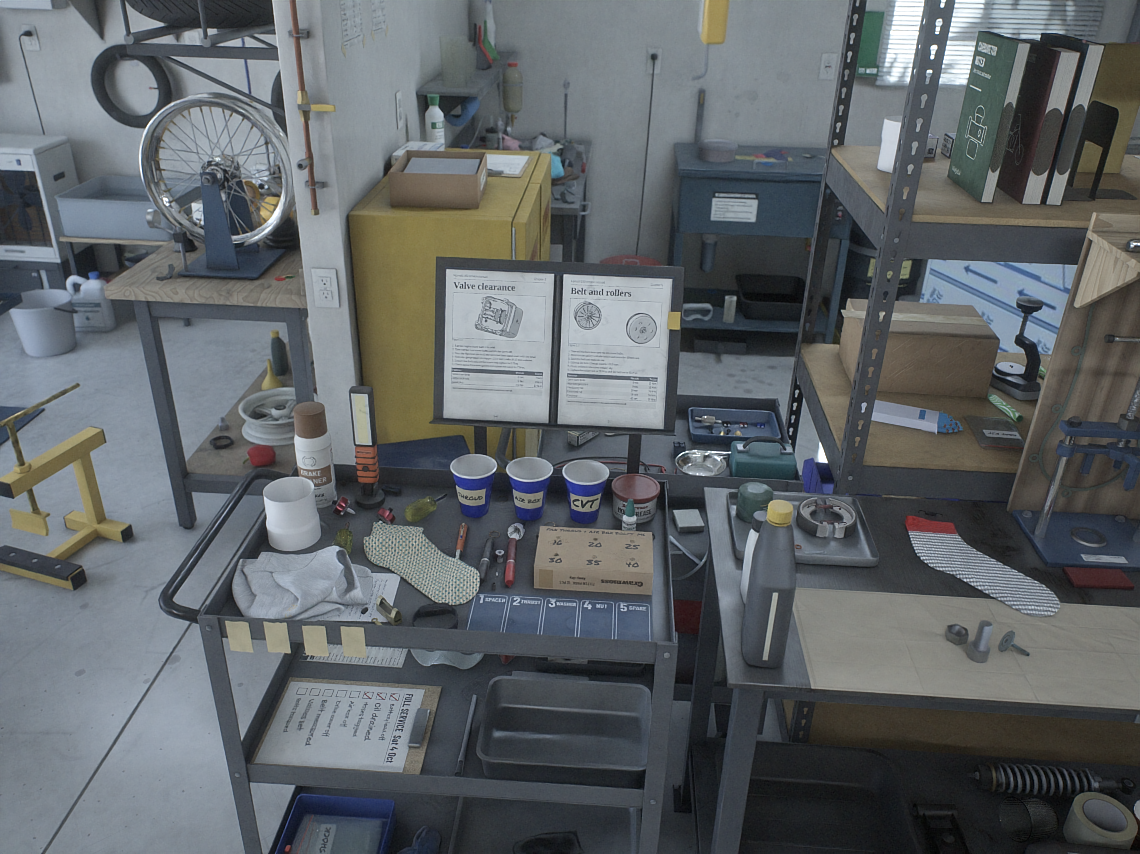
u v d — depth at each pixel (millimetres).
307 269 2610
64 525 3170
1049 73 1645
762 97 4503
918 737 2294
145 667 2582
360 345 2764
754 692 1419
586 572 1566
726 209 4183
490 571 1626
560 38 4434
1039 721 2352
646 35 4405
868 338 1757
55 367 4266
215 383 4162
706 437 2137
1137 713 1366
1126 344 1643
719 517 1776
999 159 1708
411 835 1896
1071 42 1662
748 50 4409
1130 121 1931
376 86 2836
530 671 1865
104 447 3639
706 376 4357
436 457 2706
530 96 4565
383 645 1452
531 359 1624
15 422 3783
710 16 1013
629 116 4580
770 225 4205
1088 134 1794
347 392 2784
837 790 2019
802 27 4350
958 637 1464
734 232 4229
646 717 1692
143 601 2829
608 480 1836
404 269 2646
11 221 4596
